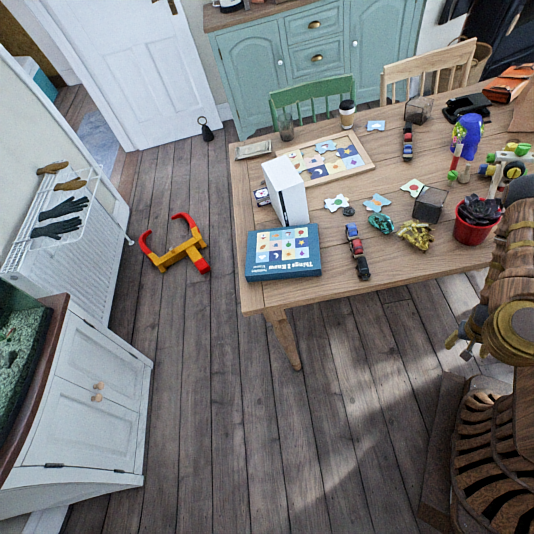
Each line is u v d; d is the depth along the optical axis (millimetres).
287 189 1035
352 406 1512
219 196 2524
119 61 2512
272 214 1245
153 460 1535
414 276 986
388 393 1515
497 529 1056
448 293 1736
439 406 1326
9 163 1580
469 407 1217
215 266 2136
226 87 2473
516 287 586
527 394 703
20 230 1484
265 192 1263
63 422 1127
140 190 2752
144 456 1552
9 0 3861
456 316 1658
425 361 1564
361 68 2484
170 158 2939
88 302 1730
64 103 4080
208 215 2425
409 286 1800
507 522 1040
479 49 2437
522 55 2566
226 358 1759
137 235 2443
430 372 1532
